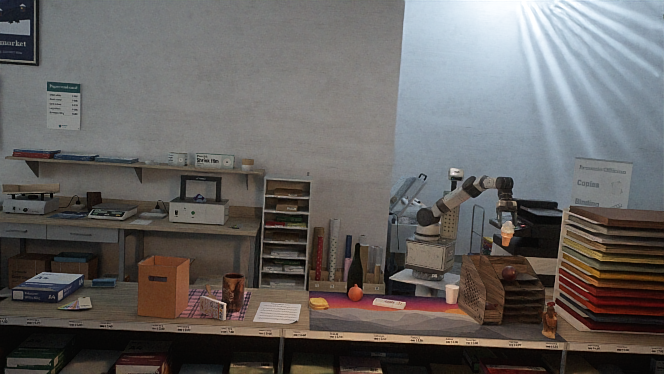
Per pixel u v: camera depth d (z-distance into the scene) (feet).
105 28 17.107
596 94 25.992
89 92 17.313
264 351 10.842
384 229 18.257
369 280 17.925
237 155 17.752
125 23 17.116
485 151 26.076
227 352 10.811
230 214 17.899
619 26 25.662
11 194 16.148
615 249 9.385
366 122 17.813
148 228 15.723
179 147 17.640
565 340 9.089
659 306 9.564
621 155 26.394
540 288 9.756
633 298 9.619
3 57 17.044
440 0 25.157
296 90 17.592
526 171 26.279
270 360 9.745
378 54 17.574
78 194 17.672
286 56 17.453
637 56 25.866
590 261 9.703
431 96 25.655
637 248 9.393
